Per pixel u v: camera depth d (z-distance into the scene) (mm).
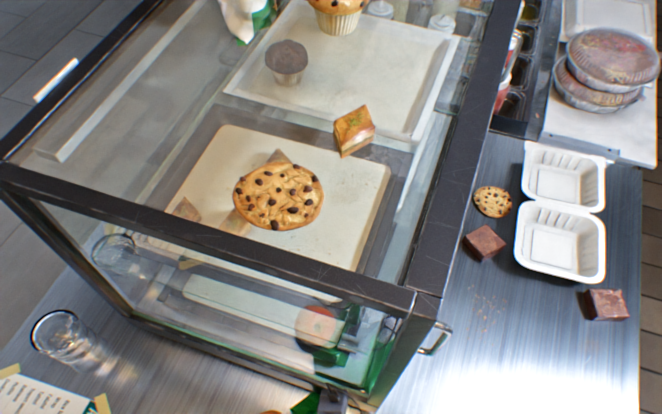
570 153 1096
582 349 885
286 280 433
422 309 401
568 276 919
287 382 843
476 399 833
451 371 859
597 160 1085
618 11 1319
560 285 956
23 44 2717
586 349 885
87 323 897
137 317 831
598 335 900
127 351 869
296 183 464
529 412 822
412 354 486
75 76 551
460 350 880
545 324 910
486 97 543
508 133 1181
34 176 471
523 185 1039
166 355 866
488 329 903
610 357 877
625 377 858
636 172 1119
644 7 1327
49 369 849
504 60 579
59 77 546
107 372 848
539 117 1213
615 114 1203
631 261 988
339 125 488
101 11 2899
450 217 452
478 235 986
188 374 848
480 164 1125
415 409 822
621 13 1314
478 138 508
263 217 443
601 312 897
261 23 599
